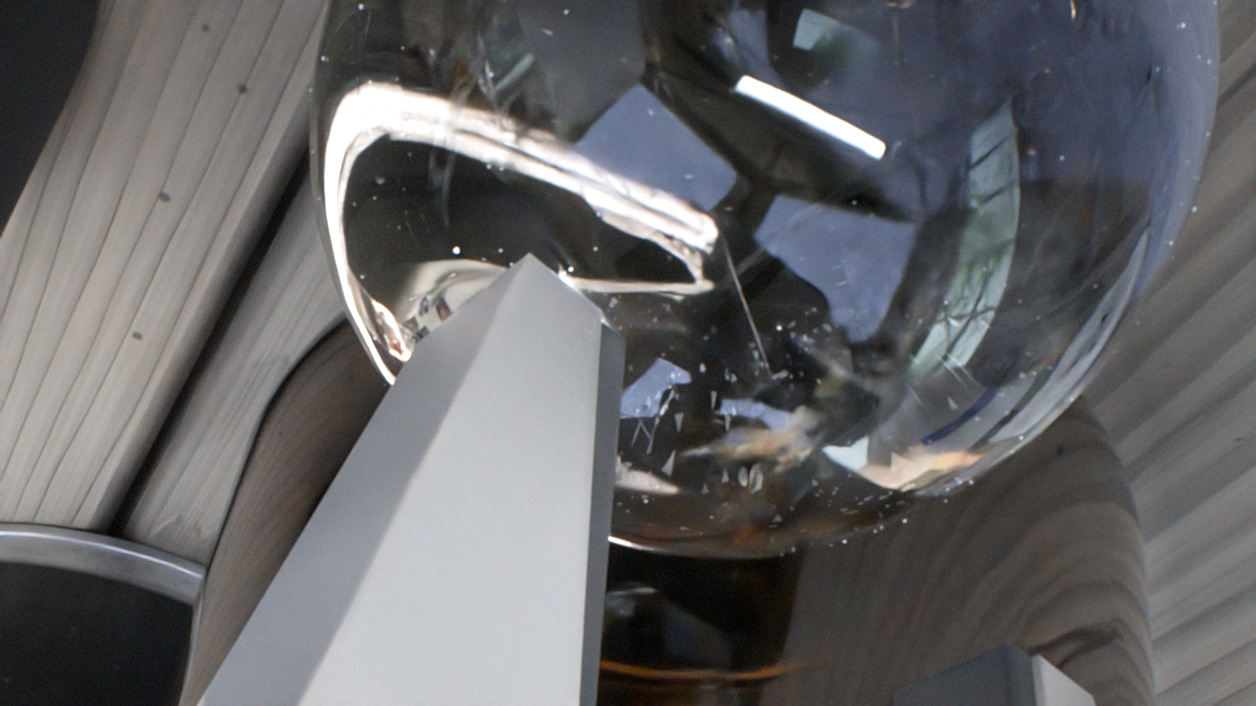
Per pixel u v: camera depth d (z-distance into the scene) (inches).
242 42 6.74
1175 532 7.69
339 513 2.63
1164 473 7.44
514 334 2.76
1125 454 7.41
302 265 7.56
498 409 2.63
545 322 2.83
